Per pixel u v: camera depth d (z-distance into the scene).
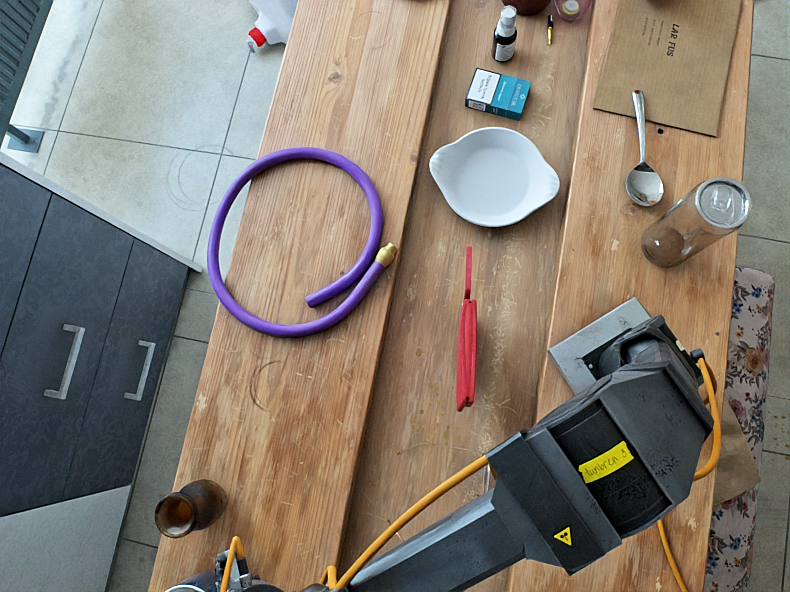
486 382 0.782
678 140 0.790
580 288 0.761
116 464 1.417
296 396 0.765
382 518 0.758
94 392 1.277
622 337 0.603
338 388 0.763
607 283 0.759
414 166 0.817
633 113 0.800
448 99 0.871
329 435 0.751
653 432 0.343
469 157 0.844
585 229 0.777
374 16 0.872
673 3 0.829
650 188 0.777
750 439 1.069
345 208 0.813
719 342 0.731
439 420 0.777
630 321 0.730
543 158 0.810
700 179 0.776
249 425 0.763
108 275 1.255
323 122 0.843
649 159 0.788
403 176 0.815
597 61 0.825
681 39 0.816
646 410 0.351
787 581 1.403
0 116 1.680
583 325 0.751
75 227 1.120
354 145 0.831
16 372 1.029
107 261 1.242
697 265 0.754
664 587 0.680
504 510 0.342
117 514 1.460
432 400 0.783
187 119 1.814
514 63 0.874
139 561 1.553
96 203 1.783
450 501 0.755
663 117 0.795
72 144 1.834
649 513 0.328
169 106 1.830
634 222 0.773
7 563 1.083
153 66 1.866
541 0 0.852
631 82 0.810
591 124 0.806
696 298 0.745
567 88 0.858
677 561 0.684
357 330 0.776
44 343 1.090
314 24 0.878
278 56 1.831
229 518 0.741
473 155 0.844
